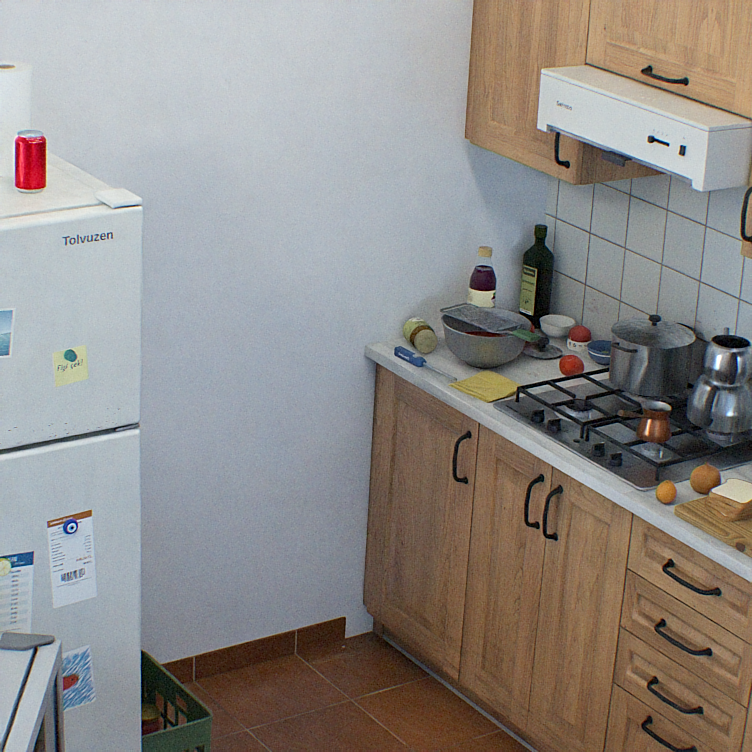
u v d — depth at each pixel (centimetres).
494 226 542.6
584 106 456.7
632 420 488.3
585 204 535.7
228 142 485.0
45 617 412.7
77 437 404.7
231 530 526.2
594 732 474.7
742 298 489.3
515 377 514.0
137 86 465.1
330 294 518.6
